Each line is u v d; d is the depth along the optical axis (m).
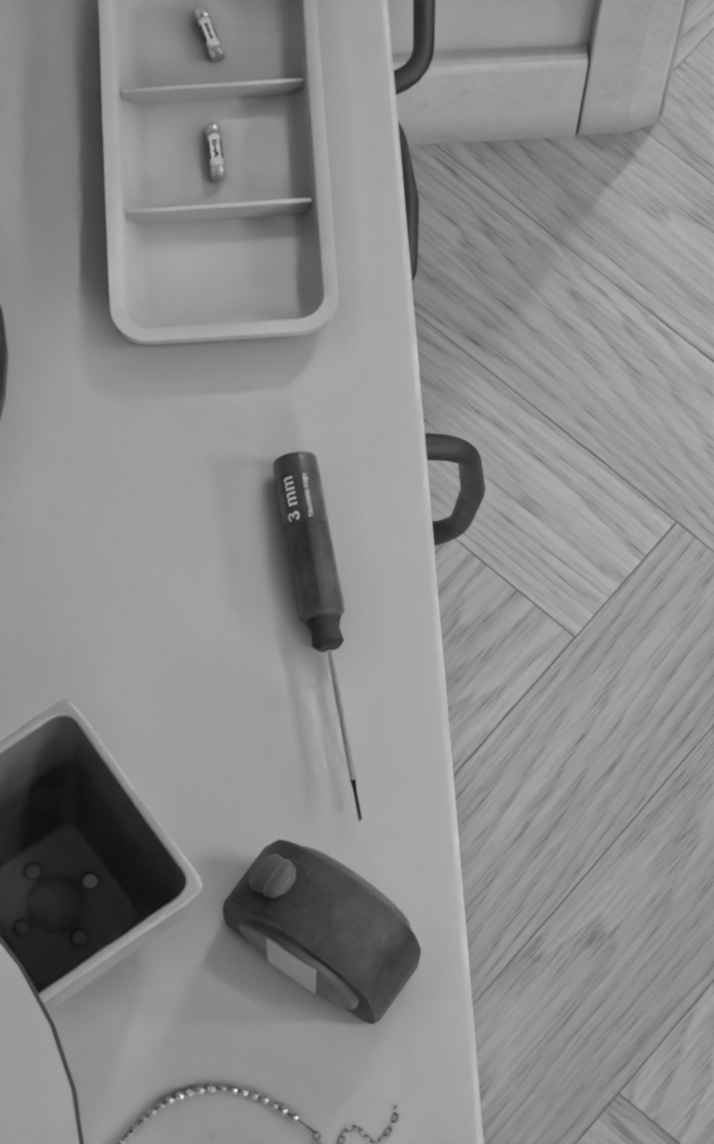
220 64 1.201
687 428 2.079
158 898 1.066
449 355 2.093
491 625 2.028
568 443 2.073
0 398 1.140
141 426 1.151
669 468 2.068
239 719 1.113
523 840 1.979
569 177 2.141
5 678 1.116
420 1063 1.071
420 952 1.056
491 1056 1.930
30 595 1.127
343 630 1.125
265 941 1.038
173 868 1.017
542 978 1.948
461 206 2.132
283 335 1.148
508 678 2.016
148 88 1.184
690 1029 1.938
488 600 2.034
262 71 1.200
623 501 2.060
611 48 2.024
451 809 1.103
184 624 1.124
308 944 1.018
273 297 1.167
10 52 1.204
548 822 1.983
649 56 2.043
